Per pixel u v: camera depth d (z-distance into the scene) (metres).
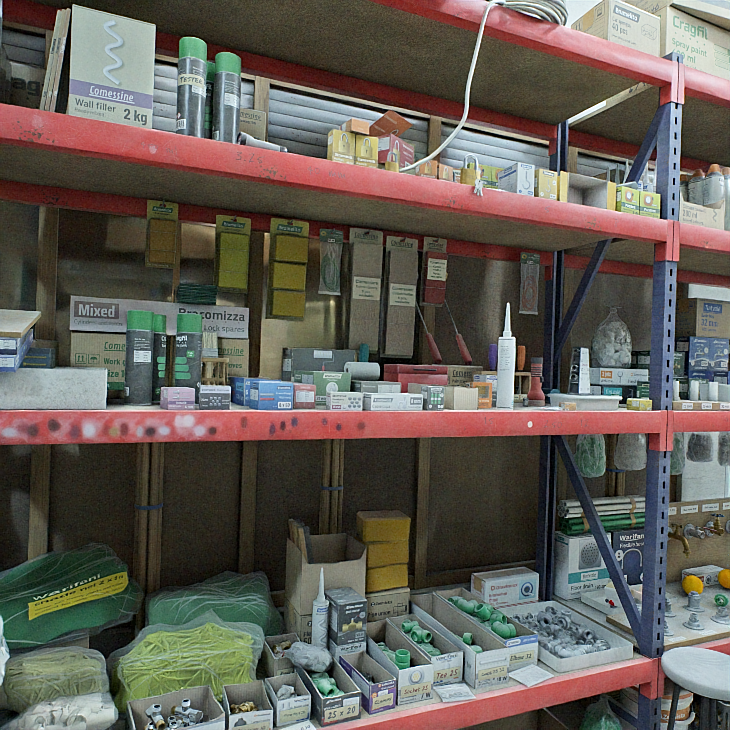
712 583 2.727
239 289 1.971
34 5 1.741
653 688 1.994
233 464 2.270
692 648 2.012
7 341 1.223
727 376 2.535
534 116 2.415
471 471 2.690
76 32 1.305
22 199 1.737
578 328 2.922
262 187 1.710
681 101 2.006
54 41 1.308
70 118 1.284
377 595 2.073
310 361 1.943
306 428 1.503
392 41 1.893
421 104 2.247
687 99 2.218
